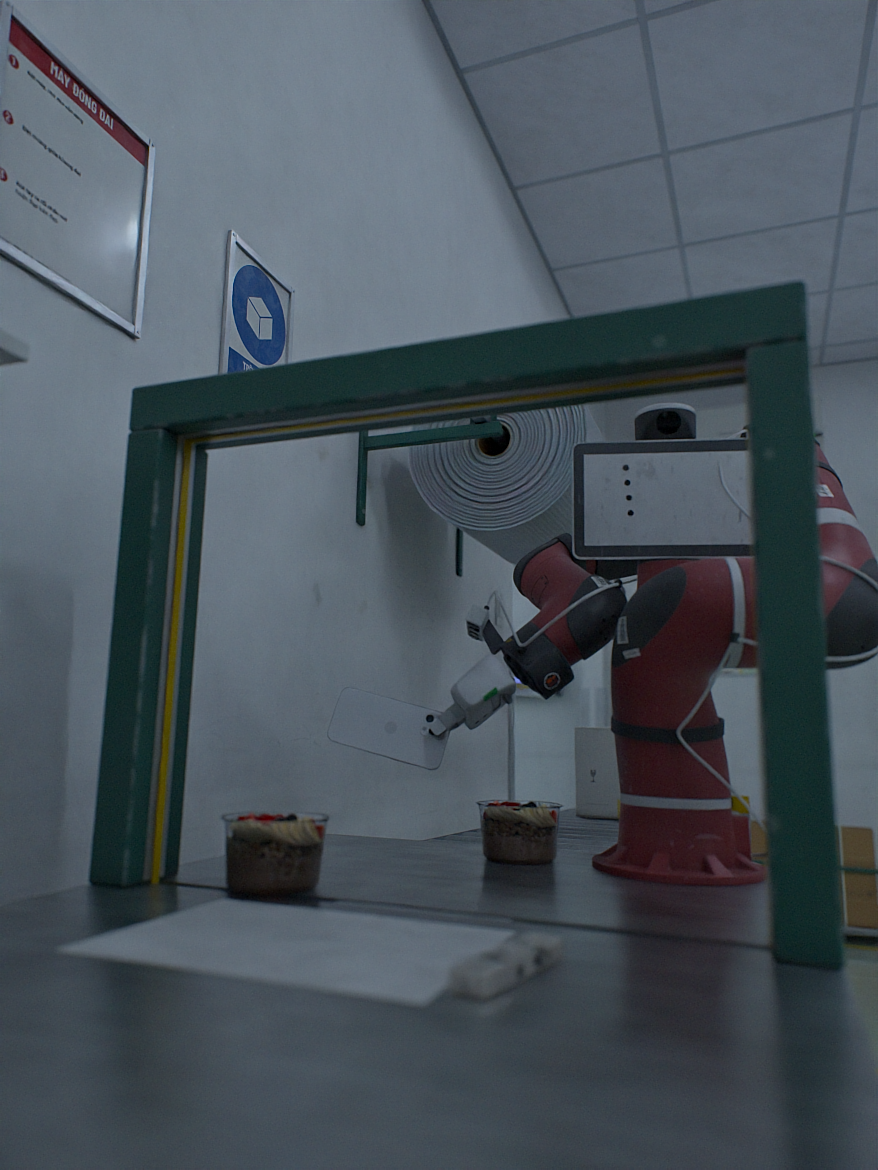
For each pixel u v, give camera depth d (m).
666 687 1.014
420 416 0.901
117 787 0.892
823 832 0.643
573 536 1.122
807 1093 0.408
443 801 2.310
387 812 1.971
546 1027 0.487
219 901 0.813
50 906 0.780
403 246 2.207
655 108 2.803
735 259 3.671
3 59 1.027
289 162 1.672
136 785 0.891
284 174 1.652
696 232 3.483
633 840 1.034
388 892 0.875
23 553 1.030
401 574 2.105
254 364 1.517
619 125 2.885
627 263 3.718
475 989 0.534
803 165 3.070
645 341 0.759
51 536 1.071
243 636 1.454
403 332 2.183
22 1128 0.360
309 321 1.720
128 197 1.229
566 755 4.859
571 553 1.246
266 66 1.608
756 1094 0.405
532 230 3.485
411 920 0.748
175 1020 0.486
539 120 2.868
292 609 1.610
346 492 1.842
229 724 1.406
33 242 1.063
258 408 0.906
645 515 1.114
